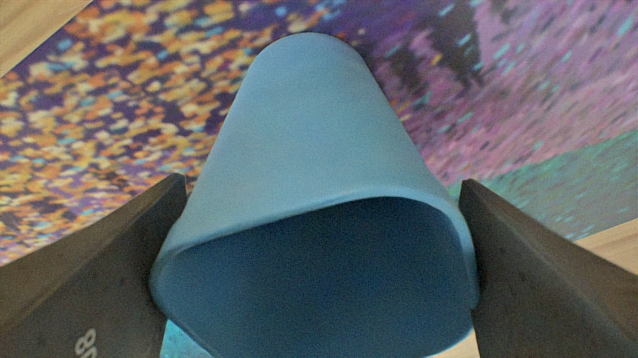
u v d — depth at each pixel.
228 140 0.098
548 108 0.176
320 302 0.123
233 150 0.092
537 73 0.165
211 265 0.104
